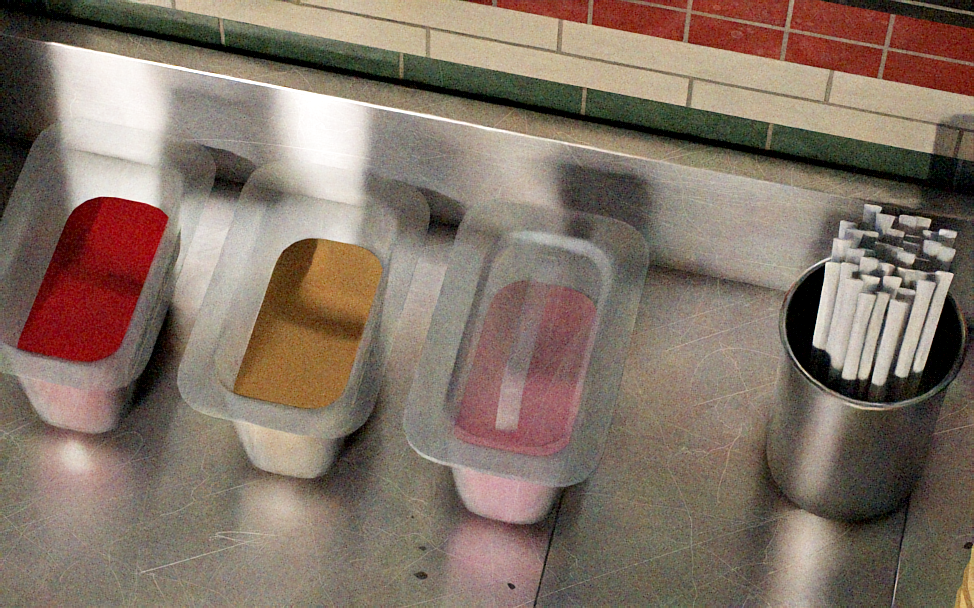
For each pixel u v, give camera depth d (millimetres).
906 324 1373
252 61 1540
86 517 1480
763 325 1561
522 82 1516
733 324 1561
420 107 1523
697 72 1473
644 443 1513
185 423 1516
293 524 1479
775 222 1523
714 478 1500
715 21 1436
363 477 1497
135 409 1521
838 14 1409
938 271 1333
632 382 1536
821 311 1380
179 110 1570
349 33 1516
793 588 1460
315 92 1528
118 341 1475
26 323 1480
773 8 1417
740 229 1536
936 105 1449
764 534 1480
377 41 1516
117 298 1492
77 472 1496
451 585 1458
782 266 1555
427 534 1477
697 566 1467
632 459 1507
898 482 1458
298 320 1485
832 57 1437
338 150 1565
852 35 1420
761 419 1523
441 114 1520
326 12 1506
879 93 1452
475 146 1531
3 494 1488
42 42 1548
